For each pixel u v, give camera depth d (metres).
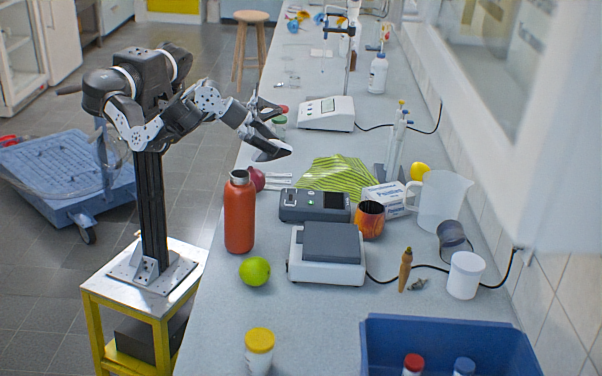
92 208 2.841
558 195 0.413
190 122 1.240
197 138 3.888
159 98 1.638
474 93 0.584
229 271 1.261
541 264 1.101
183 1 6.429
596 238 0.431
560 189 0.410
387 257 1.346
